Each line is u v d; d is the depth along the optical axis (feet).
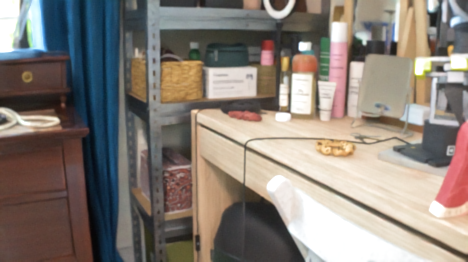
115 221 5.208
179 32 5.619
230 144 3.711
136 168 5.613
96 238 5.451
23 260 3.172
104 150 4.963
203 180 4.472
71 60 4.635
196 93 4.624
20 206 3.083
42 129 3.072
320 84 3.926
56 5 4.583
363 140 3.203
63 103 3.991
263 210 4.003
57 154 3.142
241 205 4.124
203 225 4.591
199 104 4.590
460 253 1.860
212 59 4.803
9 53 3.613
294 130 3.530
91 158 5.251
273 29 4.804
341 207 2.468
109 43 4.788
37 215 3.160
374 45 3.761
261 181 3.290
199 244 4.516
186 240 5.027
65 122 3.343
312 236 1.990
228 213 4.134
